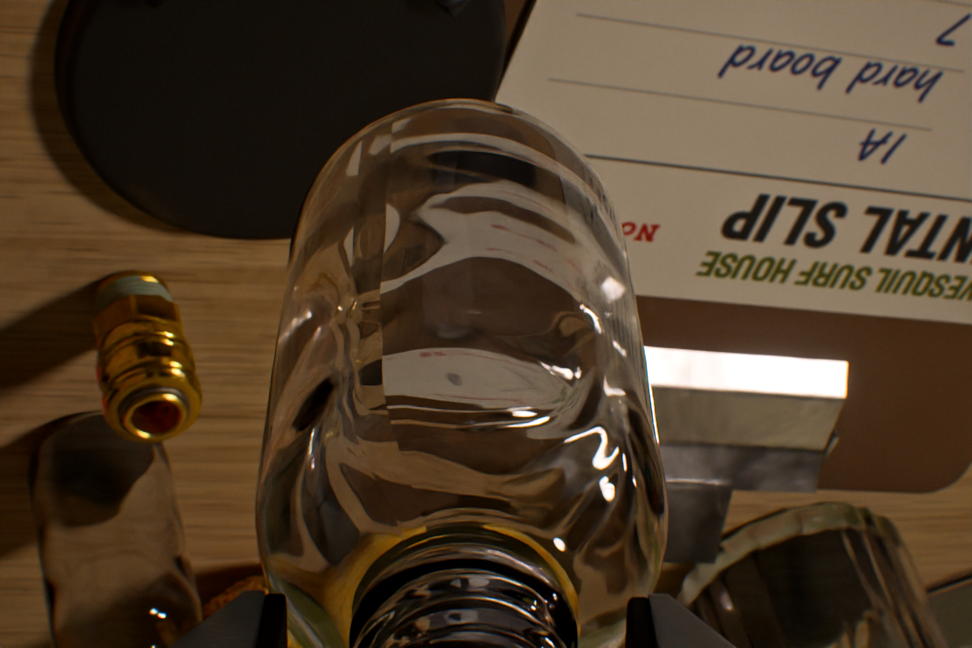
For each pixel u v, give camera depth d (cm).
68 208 57.5
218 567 68.7
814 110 61.0
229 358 62.7
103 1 52.4
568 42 57.2
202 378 63.0
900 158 63.1
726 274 64.6
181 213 57.4
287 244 60.3
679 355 66.5
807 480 69.7
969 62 61.2
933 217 65.2
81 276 59.2
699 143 60.8
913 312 67.8
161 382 56.8
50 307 59.7
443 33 55.3
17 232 57.6
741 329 66.7
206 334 61.8
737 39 58.6
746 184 62.3
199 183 56.8
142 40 53.4
